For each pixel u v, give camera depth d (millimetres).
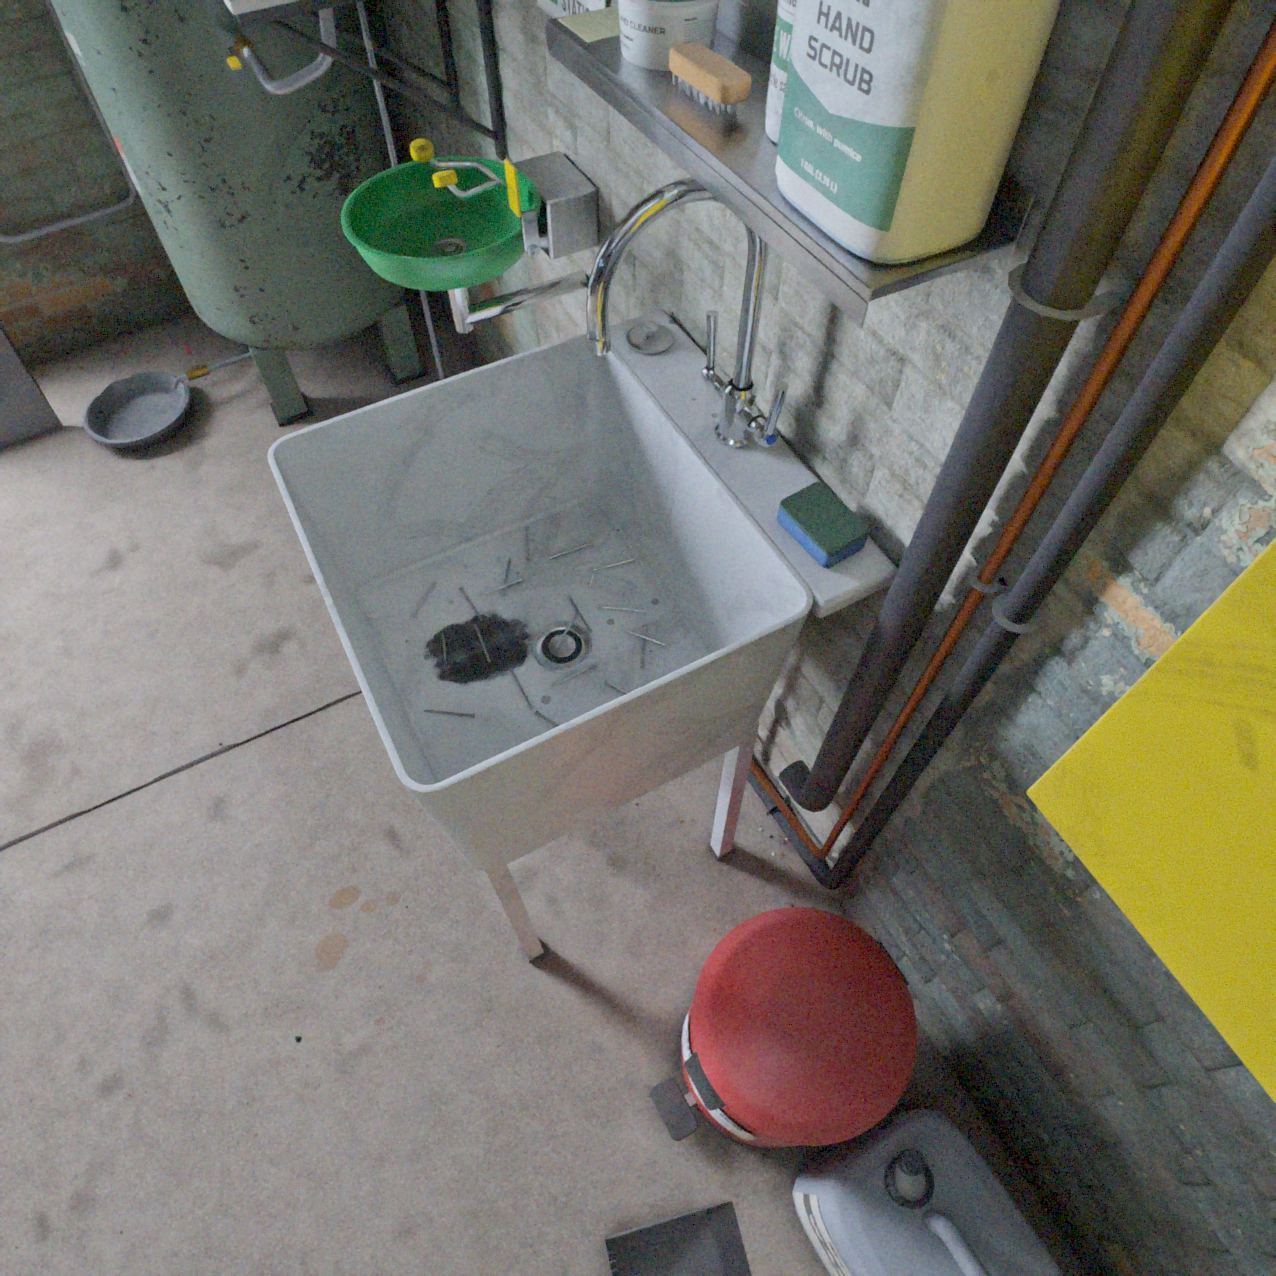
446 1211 1318
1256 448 538
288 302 1969
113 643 1907
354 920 1575
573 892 1611
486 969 1530
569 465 1357
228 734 1784
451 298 1349
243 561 2042
